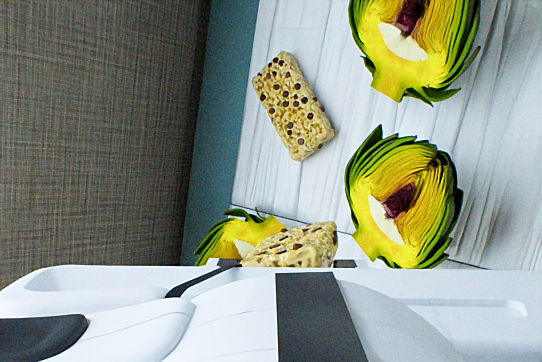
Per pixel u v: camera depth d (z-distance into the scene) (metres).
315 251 0.234
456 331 0.151
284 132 0.464
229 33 0.511
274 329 0.087
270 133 0.494
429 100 0.375
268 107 0.471
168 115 0.614
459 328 0.152
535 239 0.370
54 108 0.506
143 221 0.633
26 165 0.501
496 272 0.201
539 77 0.356
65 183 0.538
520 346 0.145
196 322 0.101
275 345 0.081
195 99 0.639
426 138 0.407
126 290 0.159
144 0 0.546
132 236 0.627
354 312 0.096
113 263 0.617
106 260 0.608
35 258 0.538
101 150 0.559
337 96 0.447
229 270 0.212
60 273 0.212
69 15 0.490
